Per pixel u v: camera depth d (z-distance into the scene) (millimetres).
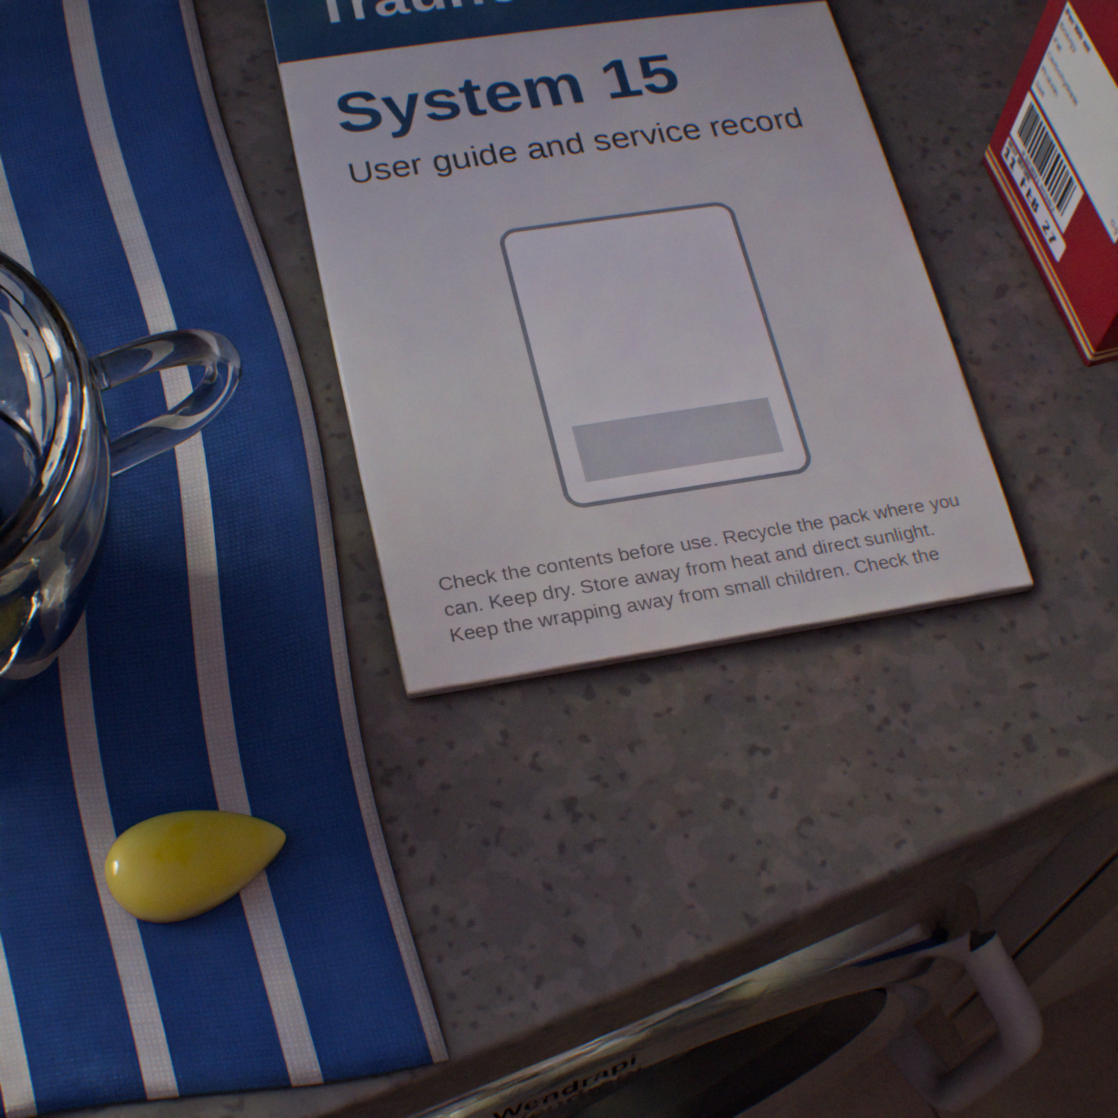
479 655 499
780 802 494
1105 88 499
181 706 491
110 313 532
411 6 576
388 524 511
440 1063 463
